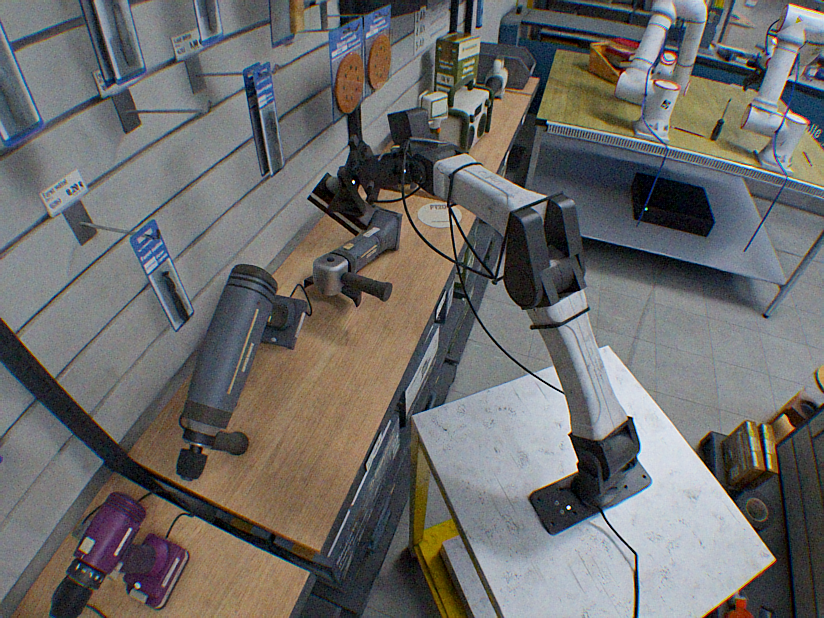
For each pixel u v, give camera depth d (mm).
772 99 1578
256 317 669
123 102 552
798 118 1581
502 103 1835
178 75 630
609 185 2672
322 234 1172
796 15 1386
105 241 594
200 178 756
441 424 746
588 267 2470
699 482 667
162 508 668
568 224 536
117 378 677
